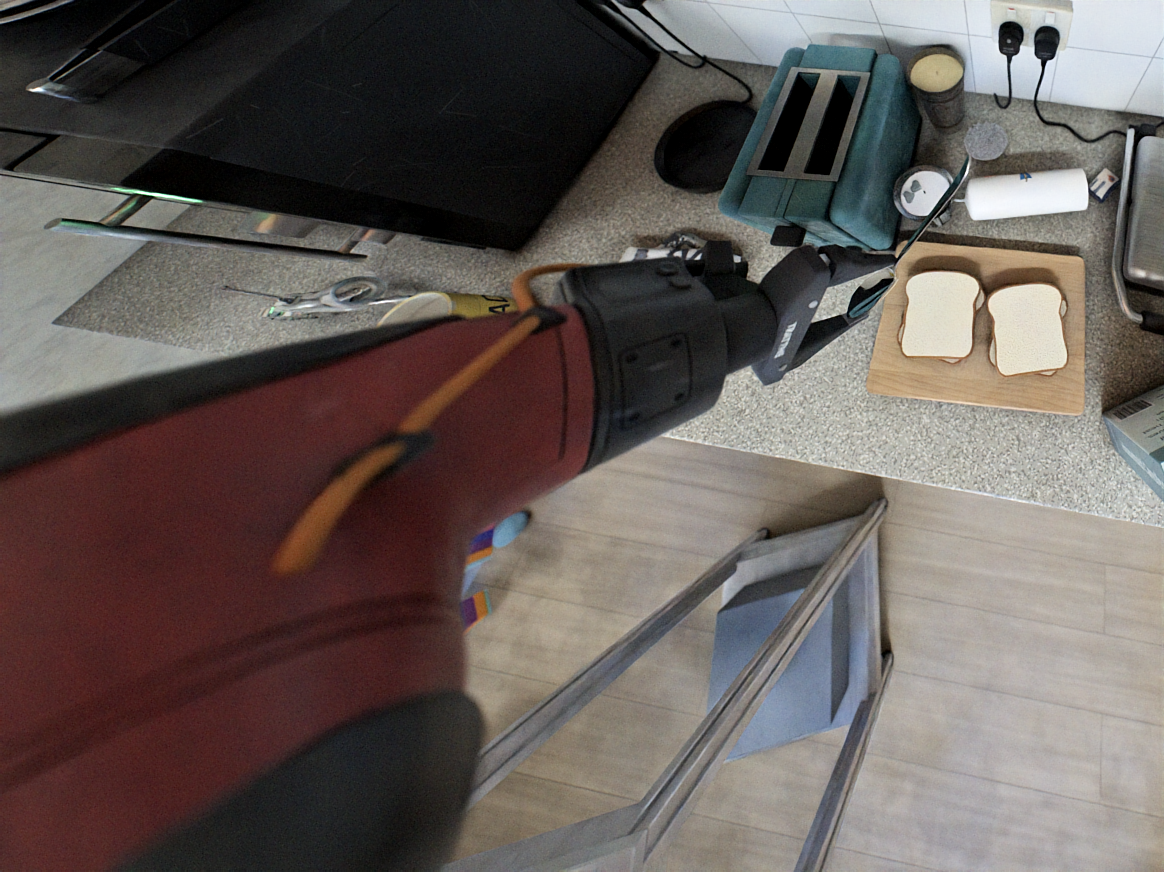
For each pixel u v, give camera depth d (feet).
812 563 3.159
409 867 0.231
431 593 0.323
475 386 0.441
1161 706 3.162
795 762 2.997
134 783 0.202
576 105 1.947
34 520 0.260
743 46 2.224
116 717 0.213
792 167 1.377
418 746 0.253
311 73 1.225
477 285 1.758
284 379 0.373
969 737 3.070
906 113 1.817
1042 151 2.132
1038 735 3.081
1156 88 2.020
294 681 0.246
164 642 0.237
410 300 1.439
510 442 0.446
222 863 0.194
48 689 0.213
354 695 0.255
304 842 0.209
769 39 2.127
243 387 0.354
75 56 1.074
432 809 0.245
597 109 2.043
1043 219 1.952
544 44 1.792
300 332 1.657
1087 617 3.388
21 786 0.191
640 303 0.621
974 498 3.743
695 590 2.741
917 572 3.498
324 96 1.252
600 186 1.988
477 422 0.428
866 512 3.429
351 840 0.217
